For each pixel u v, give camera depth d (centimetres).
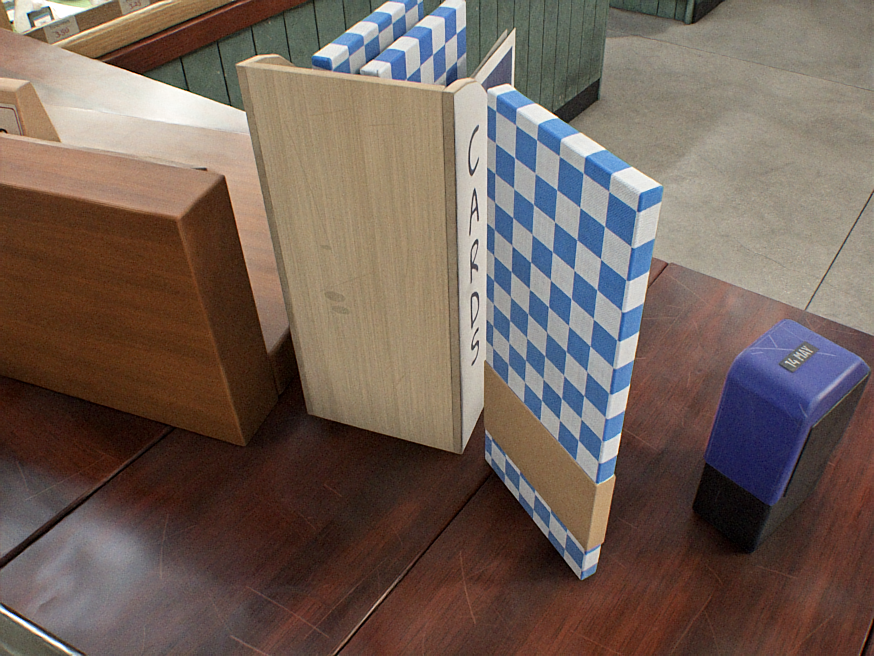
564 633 40.7
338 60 36.7
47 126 67.6
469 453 49.9
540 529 45.5
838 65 341.3
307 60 181.1
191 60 155.5
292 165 39.7
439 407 47.6
